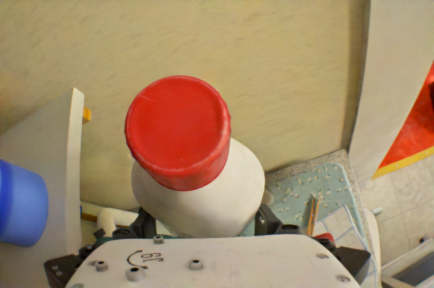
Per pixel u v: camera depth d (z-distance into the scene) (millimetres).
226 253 97
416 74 324
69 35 206
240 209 151
